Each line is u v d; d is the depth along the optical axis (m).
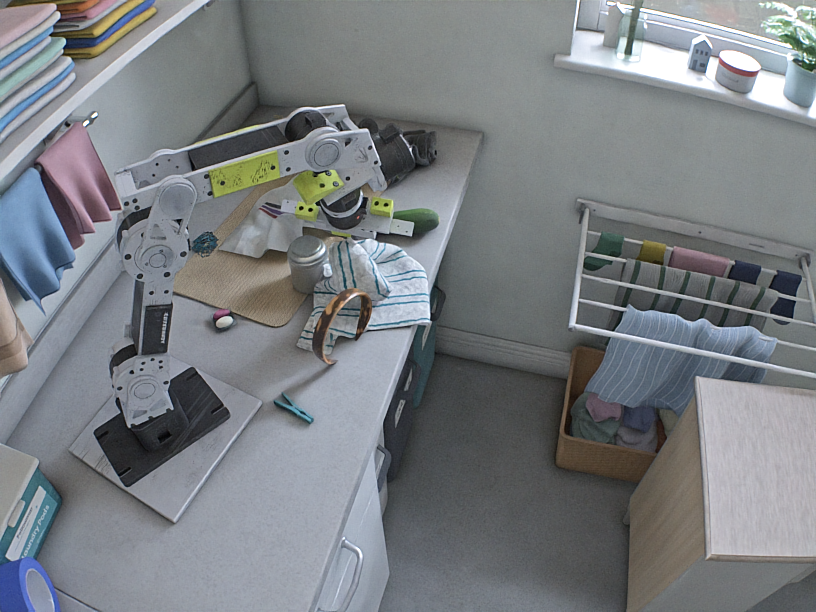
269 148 0.710
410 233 0.935
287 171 0.734
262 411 0.999
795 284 1.443
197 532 0.856
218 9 1.346
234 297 1.162
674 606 1.305
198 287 1.180
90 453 0.925
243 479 0.917
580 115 1.427
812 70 1.188
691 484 1.221
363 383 1.037
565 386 2.123
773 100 1.238
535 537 1.764
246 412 0.985
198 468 0.916
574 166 1.537
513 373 2.162
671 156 1.431
